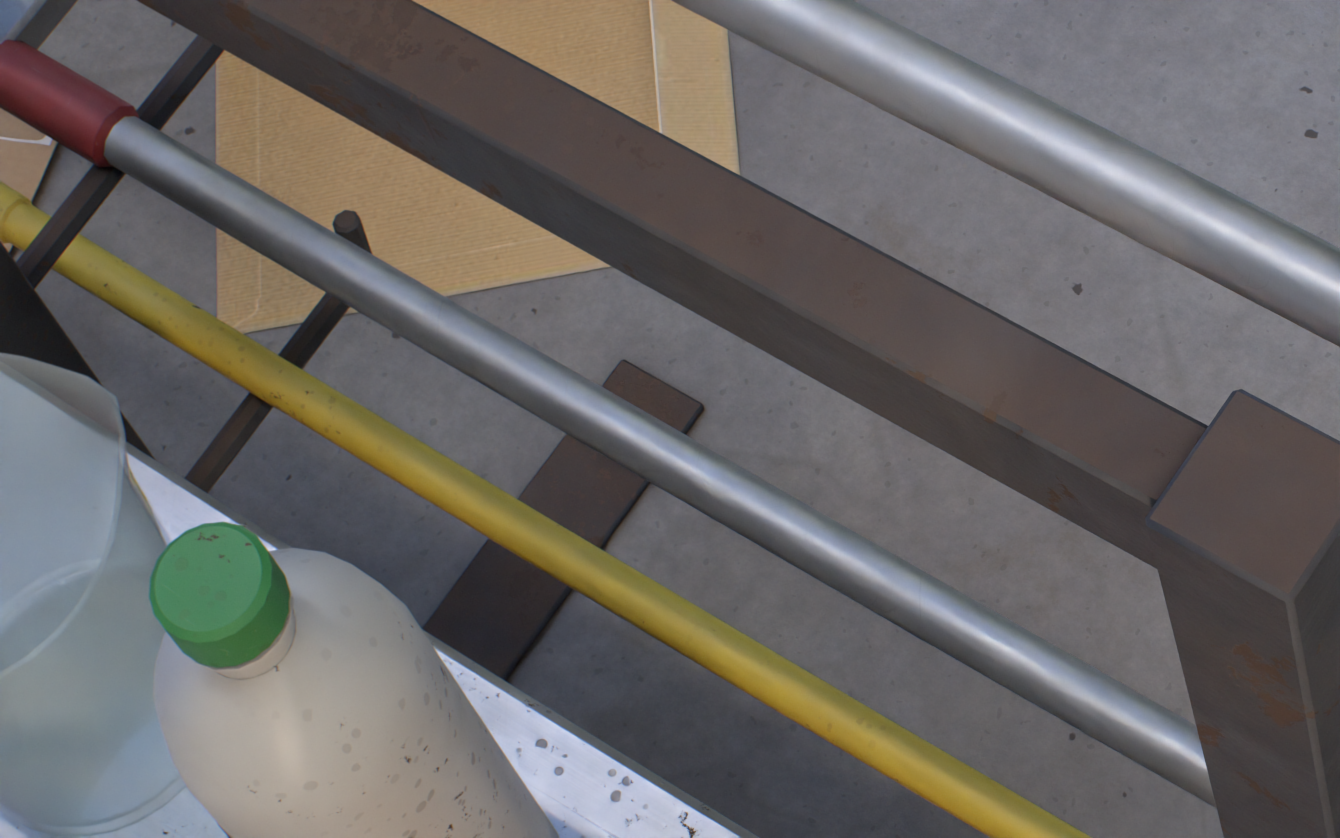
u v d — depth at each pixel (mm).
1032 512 2131
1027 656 1443
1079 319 2182
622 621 2124
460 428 2188
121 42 2336
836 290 919
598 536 2142
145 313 1813
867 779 2068
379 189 2264
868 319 914
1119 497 894
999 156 1034
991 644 1448
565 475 2161
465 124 951
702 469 1491
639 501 2156
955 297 915
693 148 2246
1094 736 1440
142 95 2316
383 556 2156
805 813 2063
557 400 1513
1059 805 2051
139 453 1279
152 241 2267
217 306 2240
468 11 2317
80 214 1606
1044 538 2123
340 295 1553
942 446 938
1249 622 888
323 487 2180
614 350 2202
